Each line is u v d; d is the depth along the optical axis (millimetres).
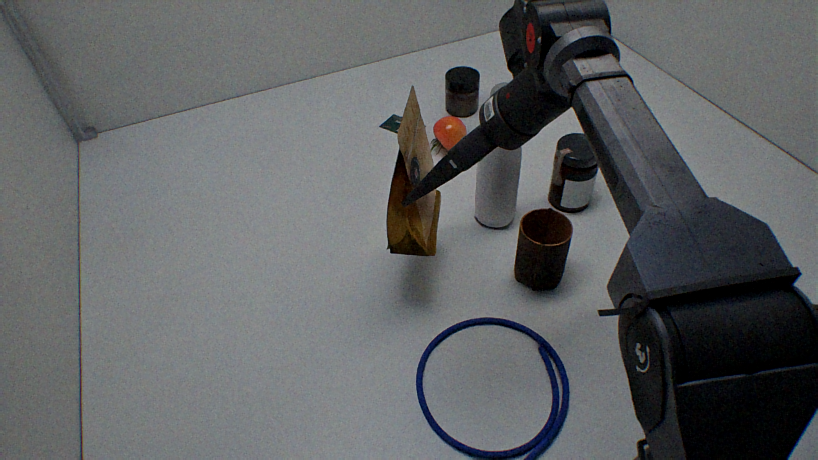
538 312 822
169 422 723
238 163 1098
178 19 1110
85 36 1061
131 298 870
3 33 937
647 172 326
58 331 755
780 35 993
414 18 1325
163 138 1168
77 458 683
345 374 763
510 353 775
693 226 299
